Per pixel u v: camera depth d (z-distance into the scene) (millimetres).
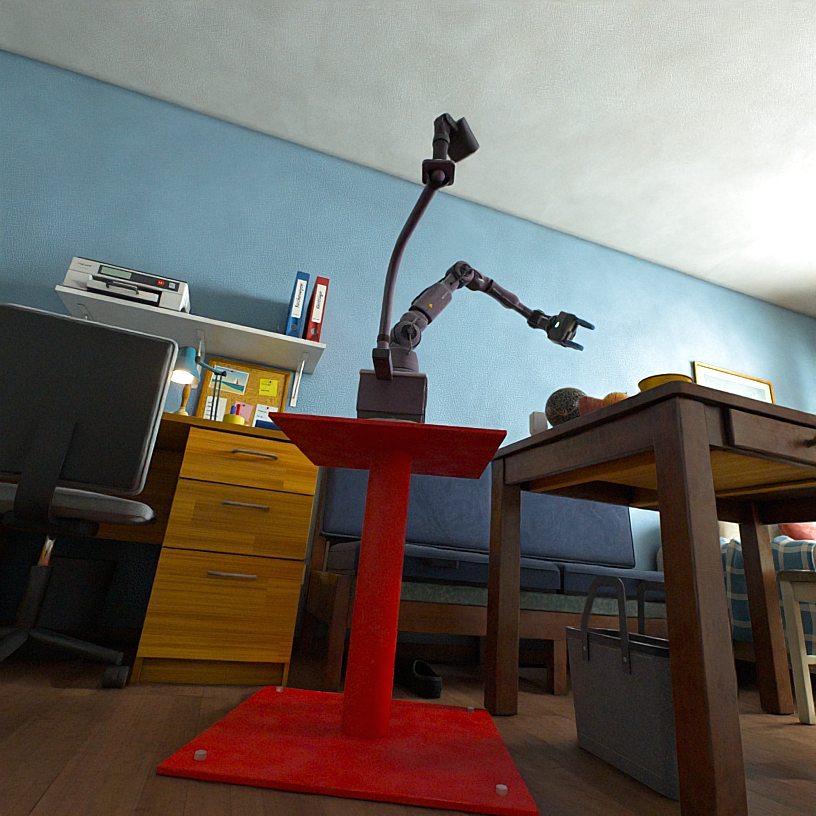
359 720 1023
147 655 1317
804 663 1565
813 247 3066
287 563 1500
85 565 1522
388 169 2786
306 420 1042
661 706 914
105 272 1821
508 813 758
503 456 1538
